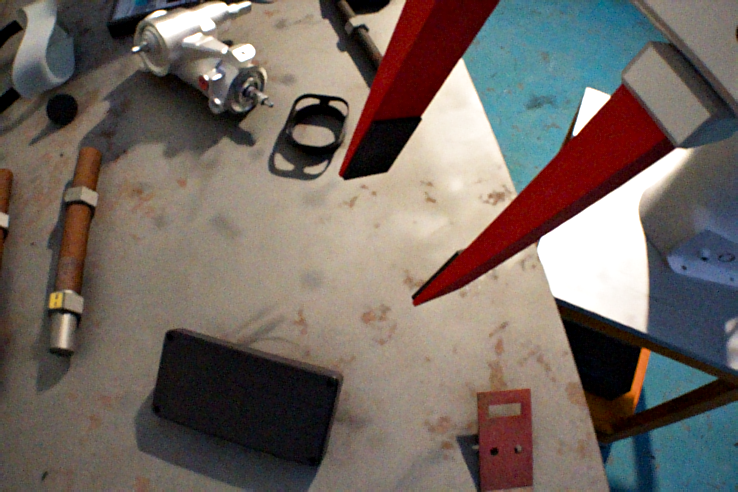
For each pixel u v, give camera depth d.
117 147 0.510
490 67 1.757
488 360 0.394
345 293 0.425
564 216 0.133
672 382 1.209
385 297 0.422
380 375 0.392
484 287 0.423
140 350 0.405
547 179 0.122
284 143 0.502
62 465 0.357
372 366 0.395
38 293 0.432
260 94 0.493
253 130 0.511
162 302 0.425
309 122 0.513
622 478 1.103
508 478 0.346
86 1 0.652
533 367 0.389
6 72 0.590
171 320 0.417
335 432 0.372
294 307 0.420
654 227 0.634
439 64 0.164
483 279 0.427
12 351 0.404
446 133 0.501
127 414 0.379
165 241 0.454
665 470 1.101
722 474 1.078
